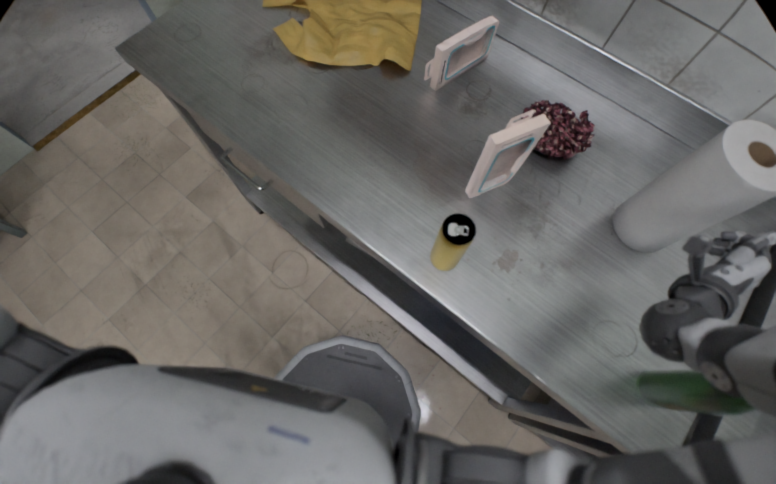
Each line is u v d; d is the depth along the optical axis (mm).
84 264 1502
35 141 1707
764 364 249
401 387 1124
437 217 647
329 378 1130
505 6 741
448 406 1336
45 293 1457
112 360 294
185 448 208
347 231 641
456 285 606
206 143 1083
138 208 1593
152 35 790
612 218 652
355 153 691
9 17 2017
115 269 1496
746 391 280
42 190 1617
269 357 1386
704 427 538
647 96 690
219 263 1512
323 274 1502
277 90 741
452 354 1206
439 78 715
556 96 746
